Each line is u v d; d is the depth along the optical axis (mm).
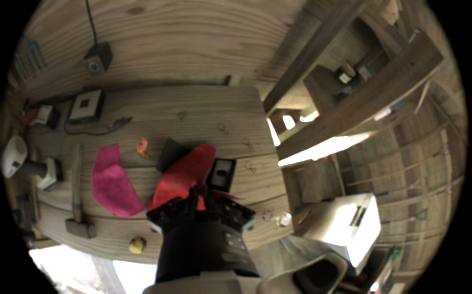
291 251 908
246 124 435
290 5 210
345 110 255
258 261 945
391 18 91
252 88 508
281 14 235
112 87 372
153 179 299
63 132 231
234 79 459
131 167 294
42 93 145
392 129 855
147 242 229
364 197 567
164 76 418
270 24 263
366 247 376
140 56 270
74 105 240
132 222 238
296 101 752
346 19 181
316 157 1053
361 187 1236
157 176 305
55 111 207
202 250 63
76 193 182
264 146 422
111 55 223
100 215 210
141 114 351
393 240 533
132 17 169
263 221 330
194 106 410
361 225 424
